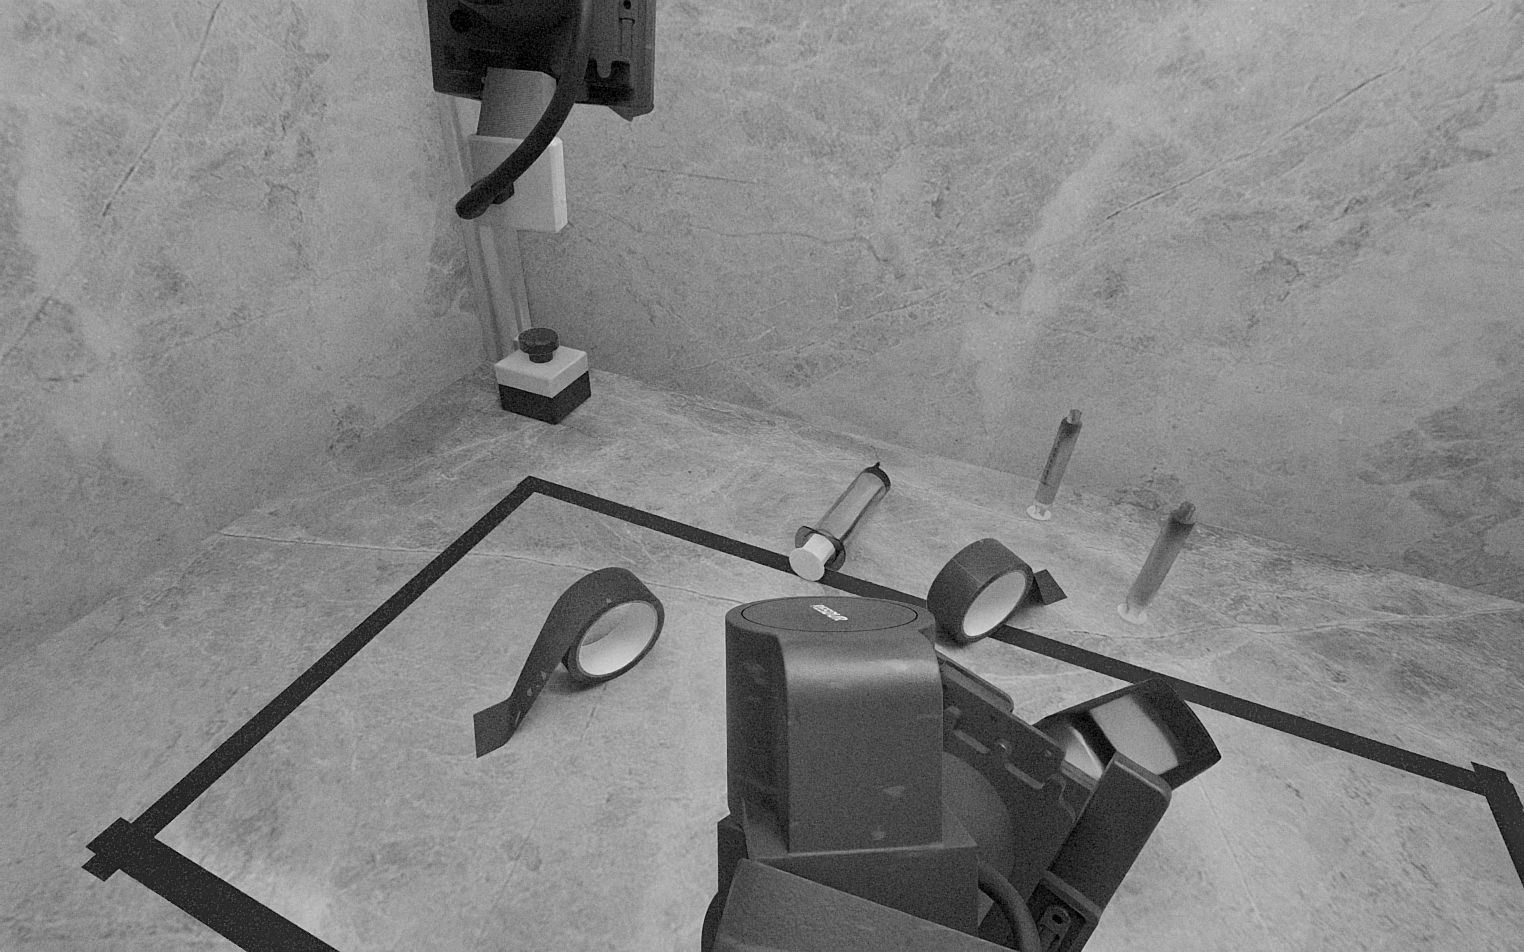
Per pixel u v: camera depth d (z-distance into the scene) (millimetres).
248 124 540
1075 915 259
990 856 232
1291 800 451
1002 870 240
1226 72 488
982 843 231
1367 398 562
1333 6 452
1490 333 511
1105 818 257
